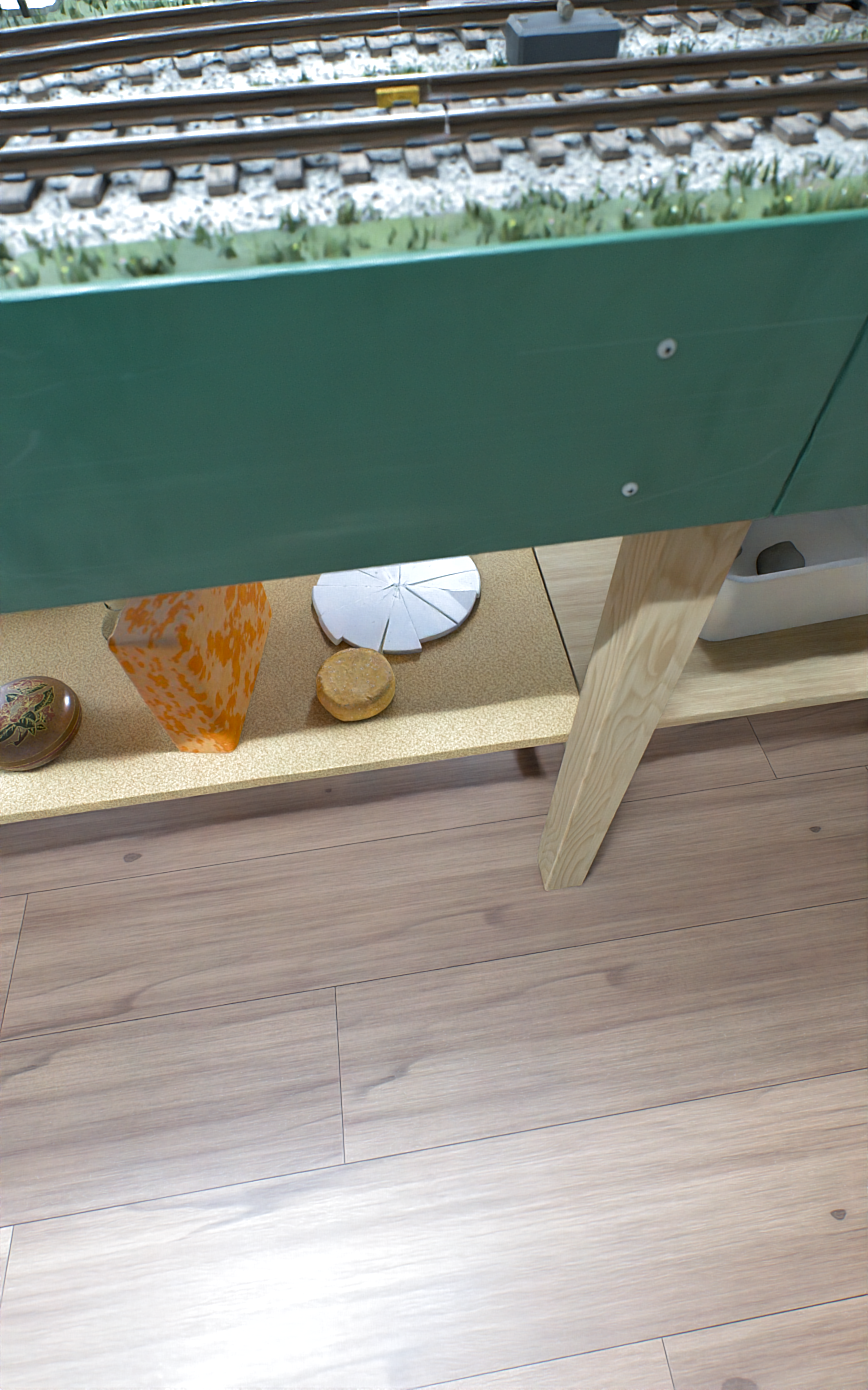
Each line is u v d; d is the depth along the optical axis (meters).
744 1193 0.751
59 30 0.348
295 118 0.279
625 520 0.320
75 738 0.705
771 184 0.247
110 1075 0.833
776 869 0.959
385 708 0.717
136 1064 0.839
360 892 0.955
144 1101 0.816
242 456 0.261
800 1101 0.799
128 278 0.216
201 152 0.251
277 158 0.252
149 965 0.905
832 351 0.263
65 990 0.890
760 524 0.859
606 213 0.236
